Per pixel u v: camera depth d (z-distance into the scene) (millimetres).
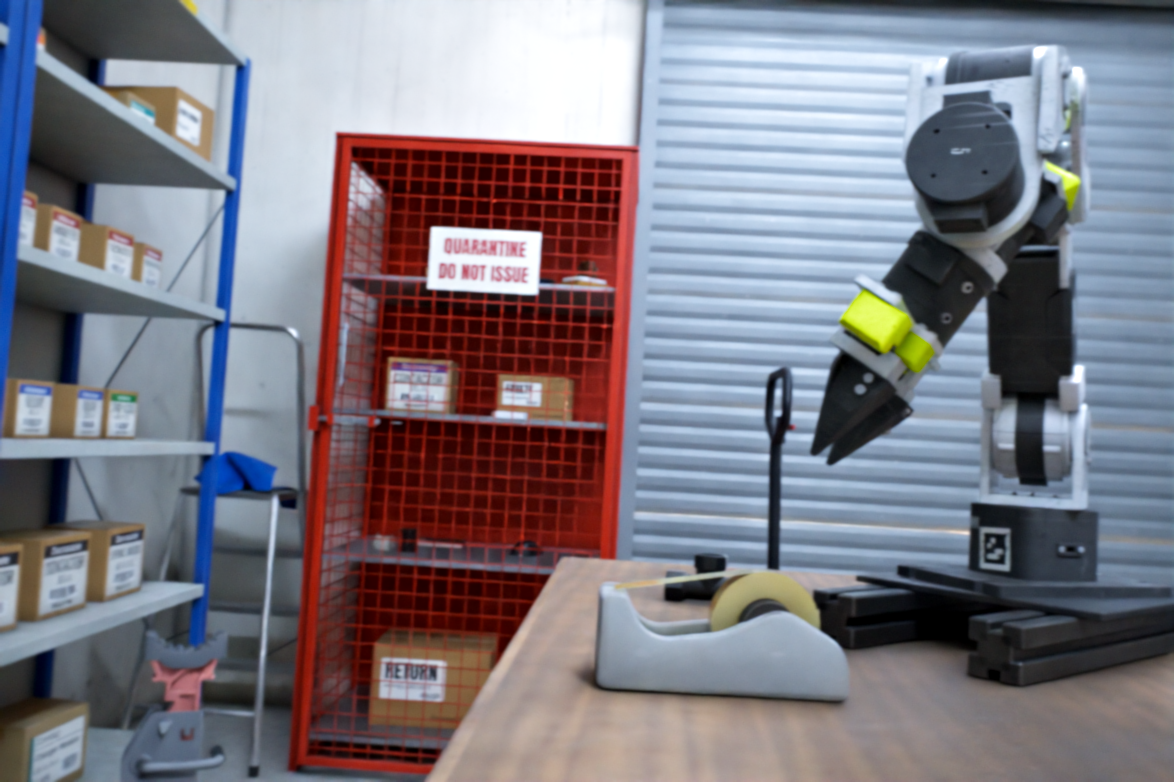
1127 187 3621
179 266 3546
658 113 3694
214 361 2820
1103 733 577
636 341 3588
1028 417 838
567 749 490
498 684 610
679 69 3712
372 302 3718
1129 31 3662
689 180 3674
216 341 2823
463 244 3027
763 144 3673
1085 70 3658
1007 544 845
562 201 3698
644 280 3601
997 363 839
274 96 3780
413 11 3782
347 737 3006
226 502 3691
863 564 3532
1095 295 3593
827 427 605
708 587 967
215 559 3679
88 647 3075
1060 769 504
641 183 3623
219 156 3773
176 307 2537
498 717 538
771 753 503
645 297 3597
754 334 3613
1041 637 701
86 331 2969
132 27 2631
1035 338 818
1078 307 3588
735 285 3636
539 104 3743
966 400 3579
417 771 2927
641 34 3746
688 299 3633
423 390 3246
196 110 2734
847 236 3635
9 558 2041
